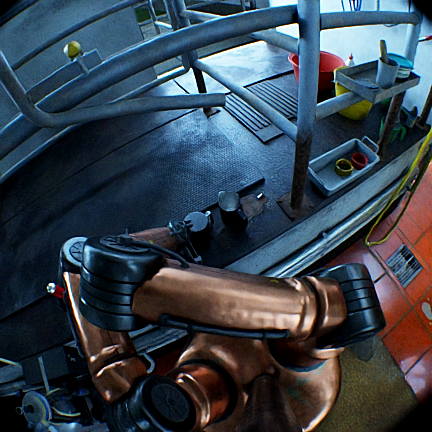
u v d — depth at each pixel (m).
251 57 1.712
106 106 0.336
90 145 1.439
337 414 0.965
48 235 1.092
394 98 0.737
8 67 0.226
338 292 0.277
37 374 0.716
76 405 0.824
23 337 0.815
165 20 3.285
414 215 1.522
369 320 0.257
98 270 0.222
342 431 0.888
